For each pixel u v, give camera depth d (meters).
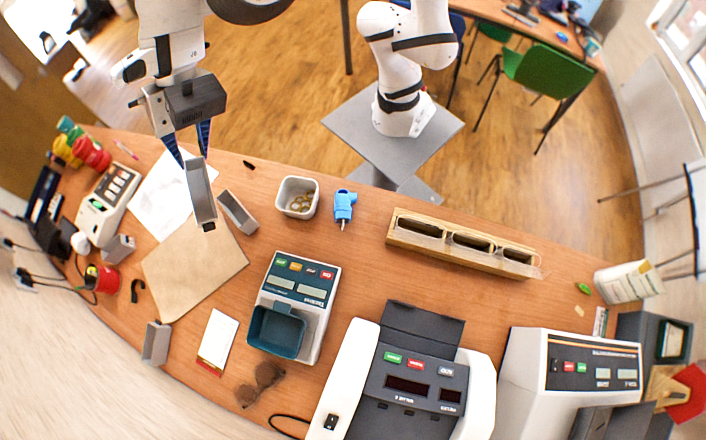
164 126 0.279
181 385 0.507
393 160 0.783
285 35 1.991
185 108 0.229
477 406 0.341
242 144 1.612
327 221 0.617
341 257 0.591
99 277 0.482
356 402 0.337
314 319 0.493
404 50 0.500
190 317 0.547
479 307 0.549
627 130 1.666
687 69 0.813
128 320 0.536
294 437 0.459
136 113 1.800
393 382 0.373
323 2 2.187
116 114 1.833
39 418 0.110
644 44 1.222
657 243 1.209
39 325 0.285
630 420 0.245
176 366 0.506
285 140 1.608
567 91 1.032
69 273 0.572
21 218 1.061
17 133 0.761
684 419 0.194
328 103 1.695
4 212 0.833
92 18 2.531
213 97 0.249
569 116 1.693
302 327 0.484
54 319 0.357
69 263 0.584
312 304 0.513
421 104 0.747
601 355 0.362
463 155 1.557
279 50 1.916
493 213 1.439
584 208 1.441
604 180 1.510
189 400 0.459
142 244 0.605
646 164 1.351
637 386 0.306
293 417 0.475
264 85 1.779
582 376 0.341
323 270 0.552
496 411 0.423
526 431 0.310
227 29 2.112
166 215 0.629
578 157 1.567
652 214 1.297
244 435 0.425
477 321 0.540
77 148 0.549
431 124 0.824
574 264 0.569
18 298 0.277
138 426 0.271
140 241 0.607
